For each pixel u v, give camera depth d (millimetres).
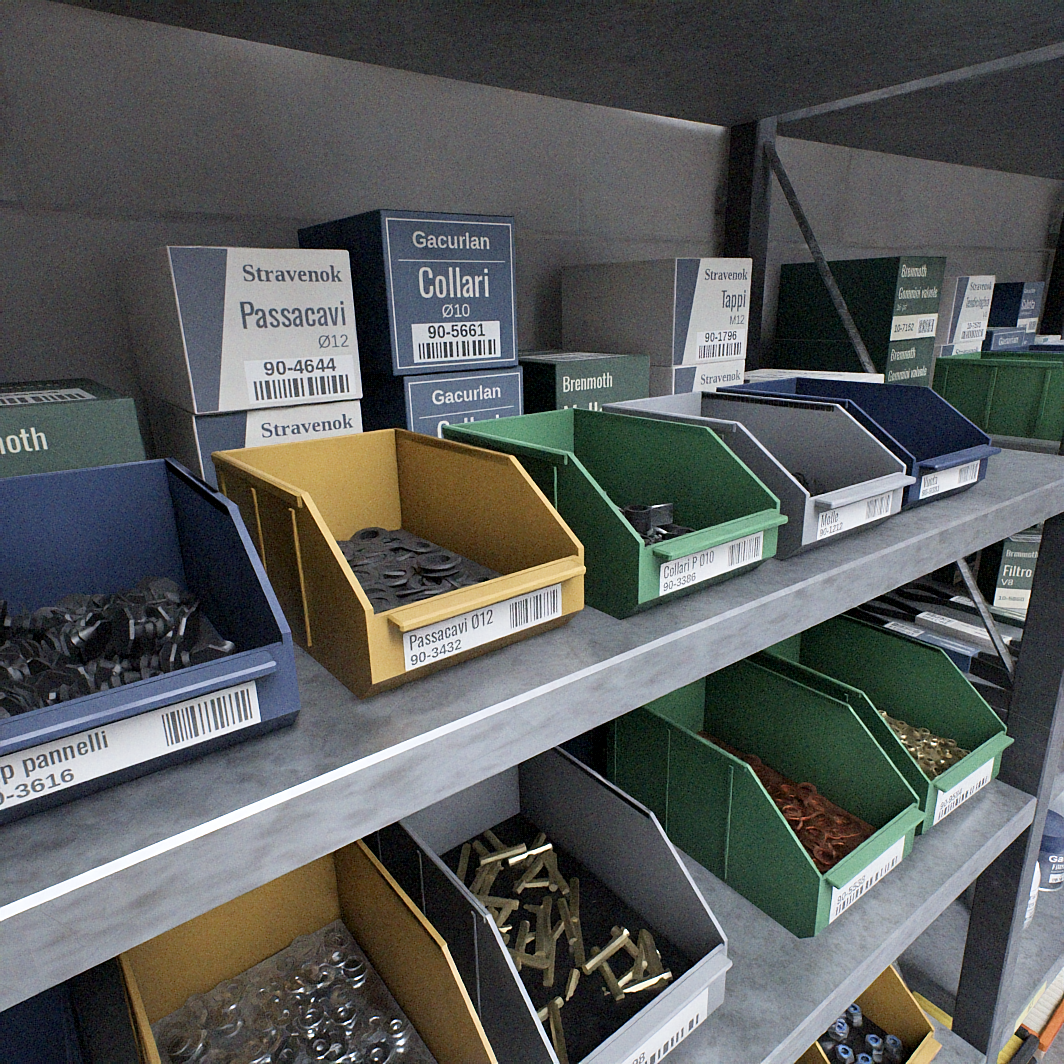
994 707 853
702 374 653
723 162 904
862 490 420
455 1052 449
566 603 325
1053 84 736
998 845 698
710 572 363
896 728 801
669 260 609
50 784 214
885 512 456
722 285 644
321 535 280
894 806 656
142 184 550
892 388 582
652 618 349
